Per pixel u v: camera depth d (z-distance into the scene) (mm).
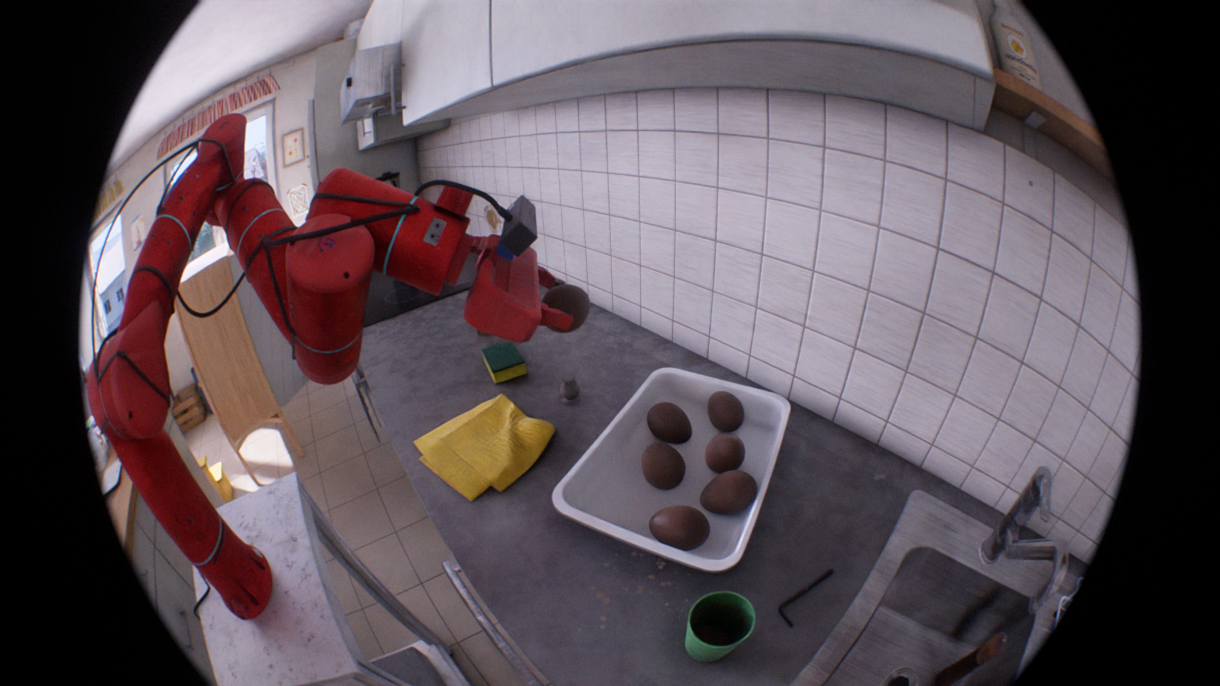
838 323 590
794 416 677
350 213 357
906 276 470
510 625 374
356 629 960
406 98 828
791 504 511
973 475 424
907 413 524
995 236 326
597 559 462
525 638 359
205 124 1280
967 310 398
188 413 1702
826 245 562
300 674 215
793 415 680
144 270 167
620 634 367
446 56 581
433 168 1795
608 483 575
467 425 671
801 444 615
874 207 475
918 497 464
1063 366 249
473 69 520
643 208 844
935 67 142
